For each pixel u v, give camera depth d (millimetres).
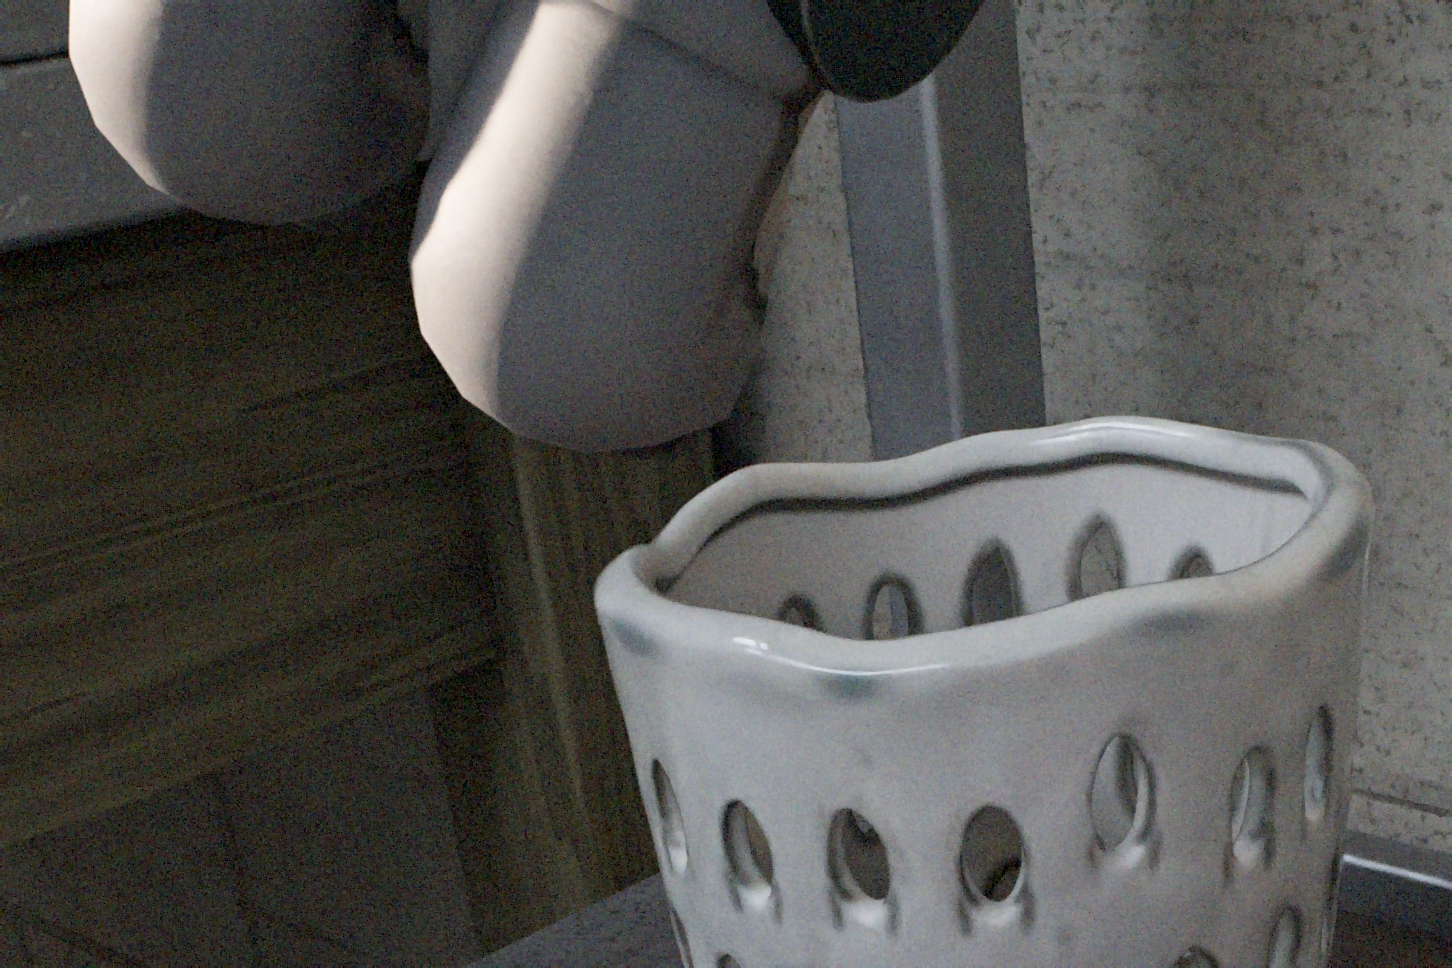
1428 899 437
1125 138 549
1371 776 571
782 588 355
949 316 485
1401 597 546
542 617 625
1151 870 290
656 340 93
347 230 105
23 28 473
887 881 377
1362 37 499
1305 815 304
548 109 90
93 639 555
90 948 1115
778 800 288
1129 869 288
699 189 92
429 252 94
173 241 547
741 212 93
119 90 95
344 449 592
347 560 600
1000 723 276
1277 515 337
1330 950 331
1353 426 537
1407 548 540
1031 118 564
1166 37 531
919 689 274
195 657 575
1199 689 281
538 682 637
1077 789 281
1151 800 286
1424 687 551
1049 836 283
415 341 599
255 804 953
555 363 93
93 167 489
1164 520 354
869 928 292
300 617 594
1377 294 520
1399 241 511
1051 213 571
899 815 283
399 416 601
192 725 579
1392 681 556
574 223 91
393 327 594
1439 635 543
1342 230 520
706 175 91
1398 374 524
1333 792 310
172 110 95
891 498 357
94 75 96
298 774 920
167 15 93
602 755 648
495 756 665
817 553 357
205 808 983
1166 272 555
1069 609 274
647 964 456
